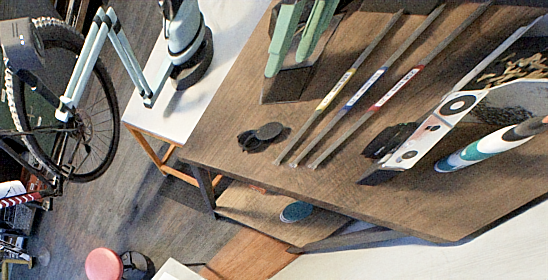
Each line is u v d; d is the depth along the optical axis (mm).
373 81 281
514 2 219
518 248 213
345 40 298
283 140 361
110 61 1460
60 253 2324
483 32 234
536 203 240
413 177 281
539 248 197
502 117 229
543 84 192
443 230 273
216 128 425
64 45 664
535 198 246
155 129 693
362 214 318
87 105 1674
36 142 822
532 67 213
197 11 452
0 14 1126
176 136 651
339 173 325
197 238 1274
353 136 309
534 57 212
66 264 2283
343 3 288
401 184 288
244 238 1107
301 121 342
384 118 288
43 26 597
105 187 1701
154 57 653
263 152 382
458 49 245
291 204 727
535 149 227
